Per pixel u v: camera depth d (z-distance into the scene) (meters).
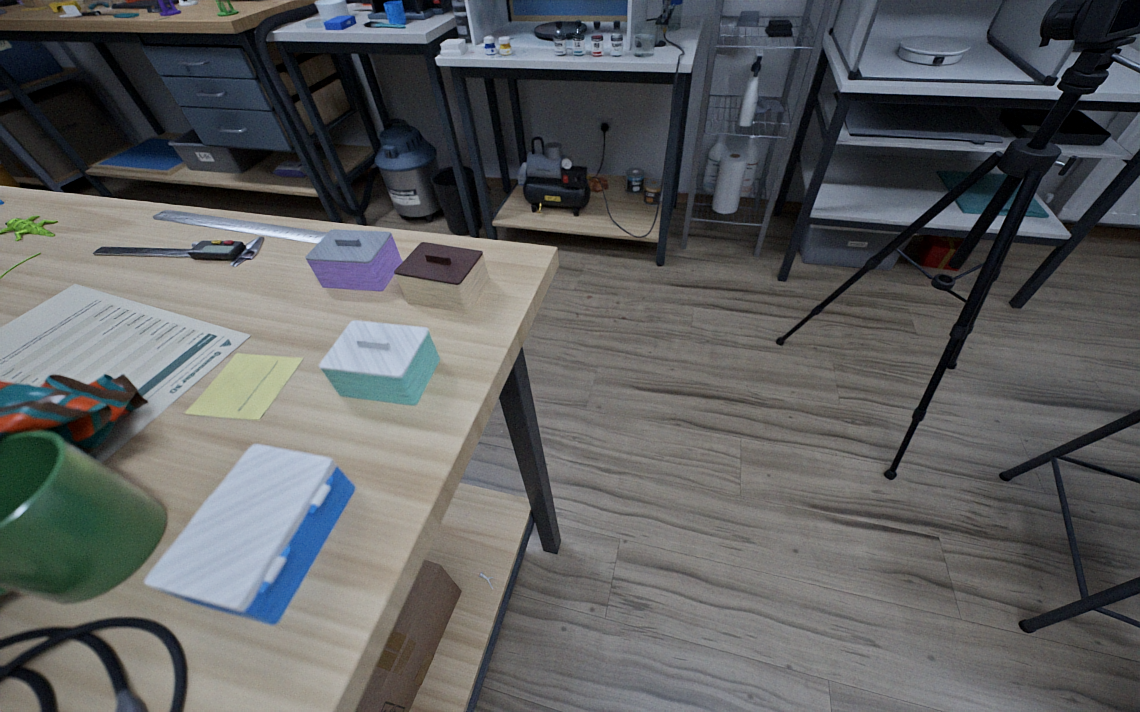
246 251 0.598
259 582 0.280
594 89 2.075
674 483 1.306
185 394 0.438
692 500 1.269
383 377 0.391
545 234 2.213
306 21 1.752
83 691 0.279
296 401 0.426
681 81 1.459
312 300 0.527
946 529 1.185
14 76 2.412
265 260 0.588
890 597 1.084
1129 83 1.243
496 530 1.016
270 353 0.471
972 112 1.568
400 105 2.363
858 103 1.668
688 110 2.041
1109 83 1.250
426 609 0.792
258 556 0.286
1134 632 1.016
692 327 1.733
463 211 2.140
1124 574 1.095
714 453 1.365
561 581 1.142
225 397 0.433
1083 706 0.934
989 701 0.946
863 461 1.326
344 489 0.348
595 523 1.238
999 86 1.271
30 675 0.281
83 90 2.681
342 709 0.275
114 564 0.311
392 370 0.390
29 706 0.275
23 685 0.282
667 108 2.056
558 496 1.295
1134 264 1.864
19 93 2.207
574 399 1.526
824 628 1.048
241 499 0.313
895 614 1.060
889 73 1.362
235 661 0.286
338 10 1.710
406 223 2.341
